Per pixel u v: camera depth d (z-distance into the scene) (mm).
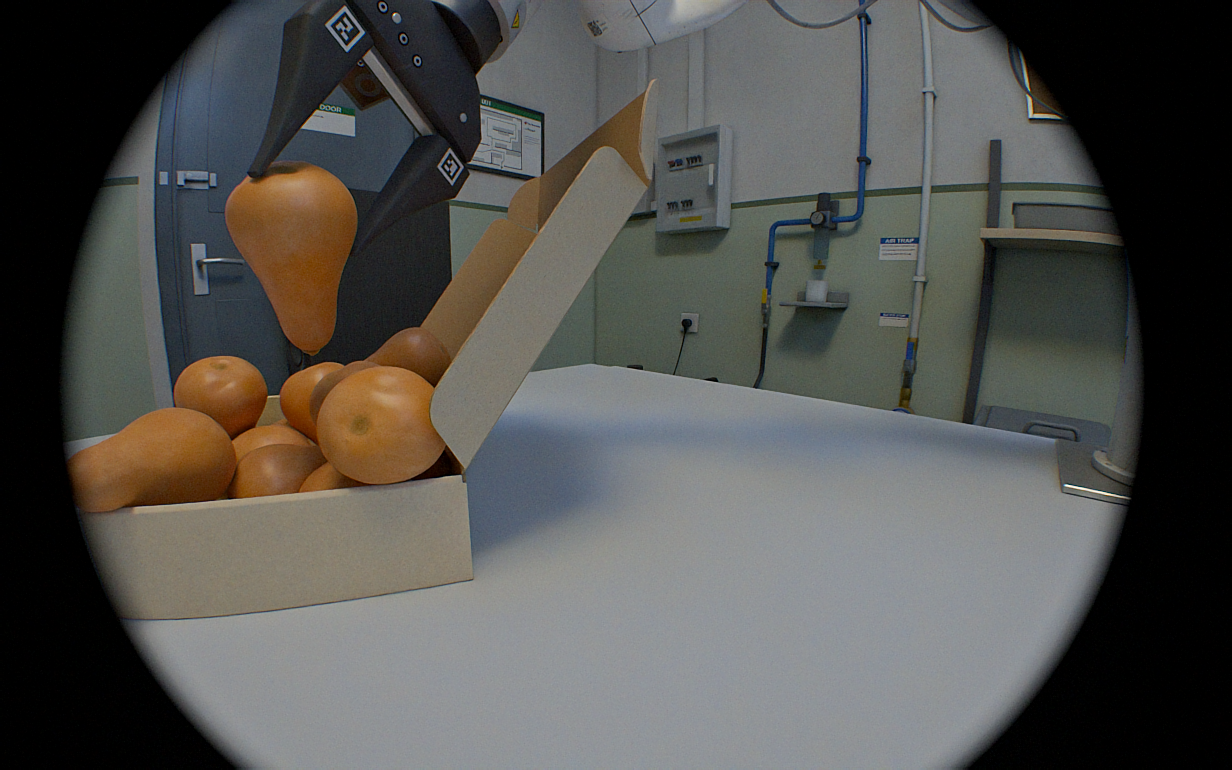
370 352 1312
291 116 211
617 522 342
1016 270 1220
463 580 267
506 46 307
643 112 232
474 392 240
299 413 355
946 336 1383
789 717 175
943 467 446
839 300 1586
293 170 226
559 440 528
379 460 224
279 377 1498
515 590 262
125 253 1105
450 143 309
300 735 157
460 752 159
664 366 2188
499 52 313
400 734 165
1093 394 1112
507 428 572
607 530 331
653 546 310
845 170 1518
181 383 310
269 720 161
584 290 2384
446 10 260
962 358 1359
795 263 1695
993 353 1296
